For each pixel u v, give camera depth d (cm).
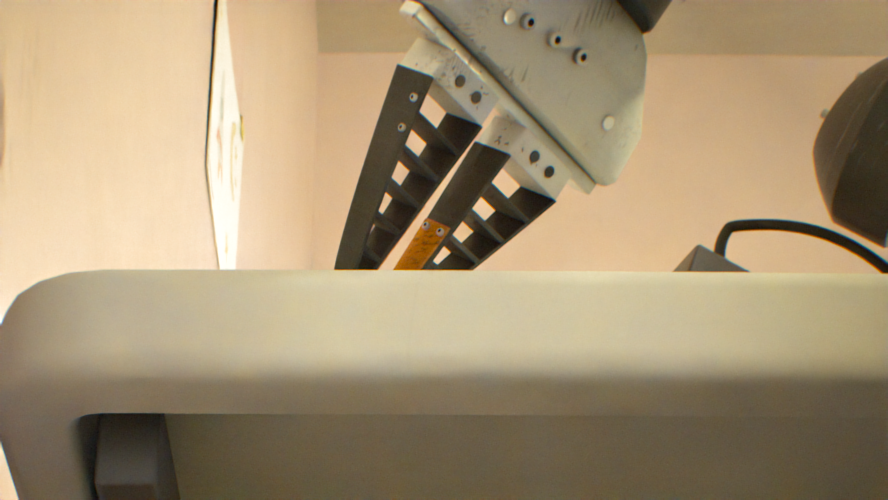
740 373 79.4
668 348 79.6
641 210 385.0
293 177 322.8
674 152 390.0
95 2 121.8
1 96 94.4
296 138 330.1
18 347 81.8
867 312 80.1
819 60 397.8
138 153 141.6
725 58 398.4
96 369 80.2
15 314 82.7
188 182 173.2
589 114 86.6
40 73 104.1
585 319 80.2
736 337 79.7
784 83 395.8
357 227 84.1
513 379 79.8
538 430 88.0
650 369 79.5
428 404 81.1
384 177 83.4
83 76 117.7
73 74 114.3
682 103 394.4
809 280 80.8
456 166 389.8
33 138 102.5
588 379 79.7
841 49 396.3
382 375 79.9
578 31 84.9
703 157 389.4
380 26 394.2
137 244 141.6
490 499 93.0
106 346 80.3
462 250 86.6
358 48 399.7
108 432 83.3
